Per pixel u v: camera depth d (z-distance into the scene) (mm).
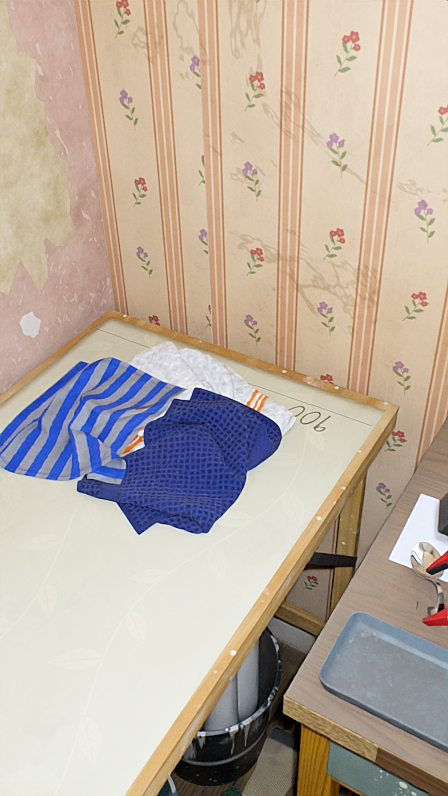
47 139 1201
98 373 1268
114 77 1193
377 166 1051
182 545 1021
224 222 1240
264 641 1566
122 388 1233
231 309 1337
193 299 1371
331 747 924
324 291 1214
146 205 1305
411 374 1216
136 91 1186
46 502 1085
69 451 1160
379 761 828
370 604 945
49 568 998
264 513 1059
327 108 1042
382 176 1056
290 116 1076
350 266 1163
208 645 907
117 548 1020
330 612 1525
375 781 915
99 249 1399
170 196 1267
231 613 940
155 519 1040
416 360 1197
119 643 912
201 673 880
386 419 1198
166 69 1137
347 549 1389
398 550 1004
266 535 1030
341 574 1438
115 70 1185
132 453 1114
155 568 993
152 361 1258
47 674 884
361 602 947
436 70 942
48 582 981
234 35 1052
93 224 1362
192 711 846
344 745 849
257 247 1234
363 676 869
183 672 882
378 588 962
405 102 983
